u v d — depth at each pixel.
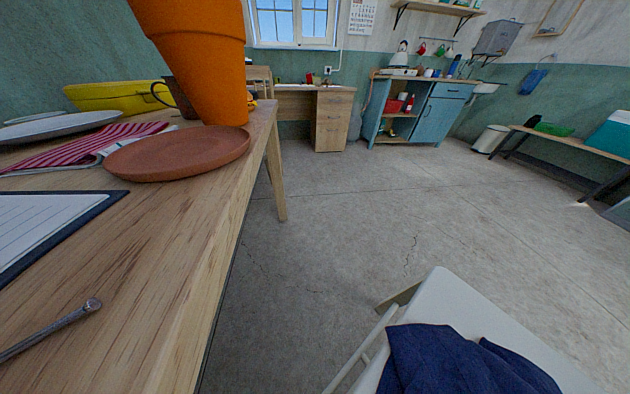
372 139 1.951
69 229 0.082
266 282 0.716
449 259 0.816
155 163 0.144
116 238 0.082
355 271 0.763
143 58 0.609
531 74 1.586
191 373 0.057
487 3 1.495
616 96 1.106
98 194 0.108
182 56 0.173
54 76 0.351
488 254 0.838
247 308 0.633
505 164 1.797
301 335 0.568
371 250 0.857
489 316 0.269
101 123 0.247
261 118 0.322
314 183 1.385
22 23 0.286
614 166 1.162
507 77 1.831
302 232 0.951
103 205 0.099
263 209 1.108
